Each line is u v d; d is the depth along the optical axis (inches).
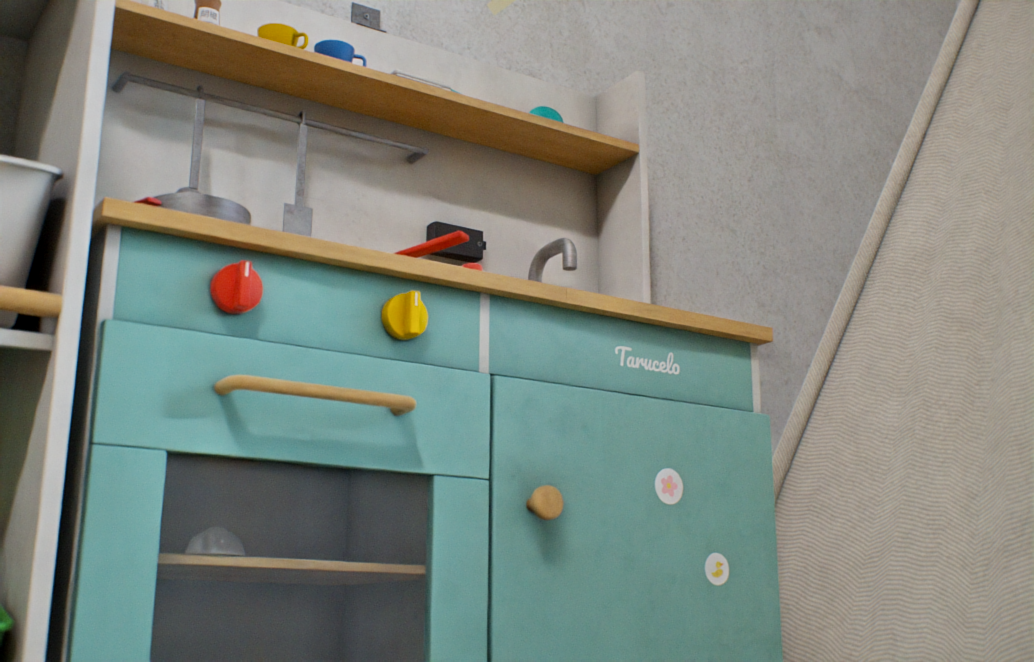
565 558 43.92
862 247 59.93
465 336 44.50
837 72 79.16
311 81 53.98
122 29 49.52
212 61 52.19
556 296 46.45
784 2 77.81
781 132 74.74
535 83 63.65
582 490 45.03
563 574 43.72
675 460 47.83
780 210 73.06
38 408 35.97
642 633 45.04
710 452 48.94
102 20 38.05
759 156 73.13
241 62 52.26
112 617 34.89
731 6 74.88
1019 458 47.82
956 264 55.36
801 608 53.56
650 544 46.19
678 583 46.51
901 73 83.01
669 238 67.48
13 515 36.70
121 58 51.31
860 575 52.03
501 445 43.52
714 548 47.90
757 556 49.05
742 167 72.08
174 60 52.13
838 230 75.58
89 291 38.75
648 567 45.89
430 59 60.24
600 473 45.66
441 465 41.98
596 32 68.03
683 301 66.97
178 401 37.41
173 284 38.84
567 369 46.73
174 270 38.96
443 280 43.94
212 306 39.39
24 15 47.30
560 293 46.59
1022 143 55.41
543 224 61.78
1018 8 59.71
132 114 51.00
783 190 73.62
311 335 41.10
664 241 67.22
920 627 48.16
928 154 60.12
